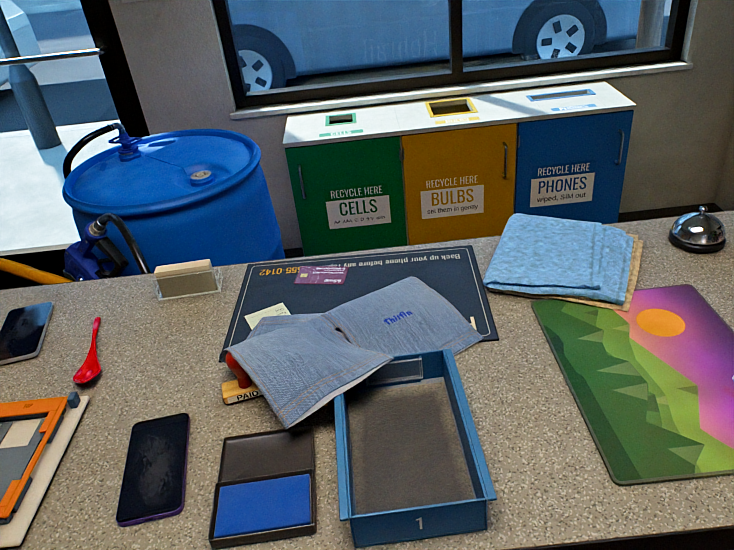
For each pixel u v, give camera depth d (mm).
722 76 2424
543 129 2168
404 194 2299
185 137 1729
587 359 793
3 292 1083
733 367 756
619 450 668
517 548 590
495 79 2432
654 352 792
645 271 952
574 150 2218
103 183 1493
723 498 613
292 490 653
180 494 670
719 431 677
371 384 782
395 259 1045
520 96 2324
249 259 1564
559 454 677
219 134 1755
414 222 2347
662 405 716
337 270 1032
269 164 2525
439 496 639
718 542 598
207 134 1770
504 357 817
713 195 2719
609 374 766
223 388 794
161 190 1430
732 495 614
